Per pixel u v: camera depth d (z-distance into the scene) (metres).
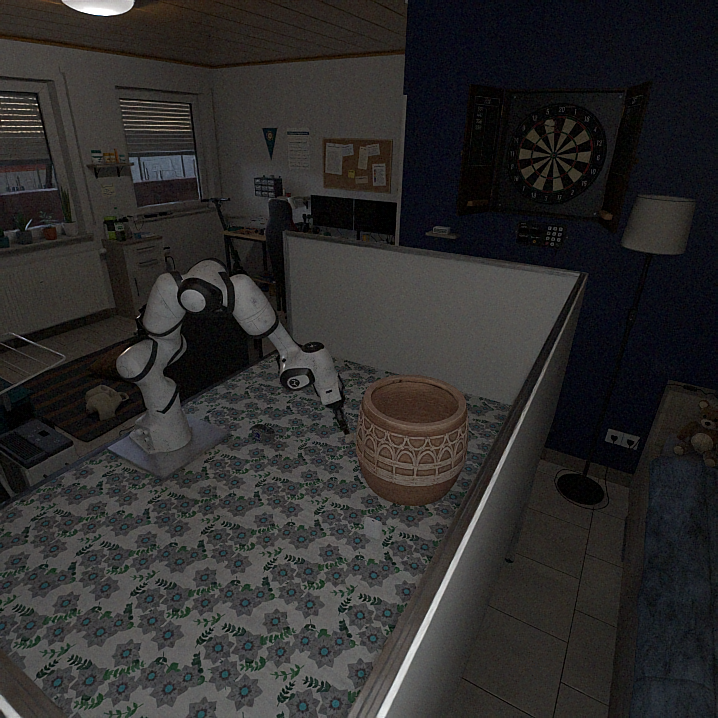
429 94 2.393
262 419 1.758
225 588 1.098
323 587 1.107
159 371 1.423
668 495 1.753
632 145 1.770
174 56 4.505
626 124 1.862
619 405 2.481
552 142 2.145
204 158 5.573
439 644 0.514
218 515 1.310
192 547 1.205
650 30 1.849
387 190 4.663
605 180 2.048
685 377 2.262
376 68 4.272
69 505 1.329
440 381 1.452
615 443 2.557
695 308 2.134
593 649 1.766
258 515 1.314
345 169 4.817
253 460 1.536
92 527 1.257
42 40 3.688
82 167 4.242
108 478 1.438
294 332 2.341
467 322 1.845
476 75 2.247
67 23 3.125
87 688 0.884
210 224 5.751
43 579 1.103
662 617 1.304
